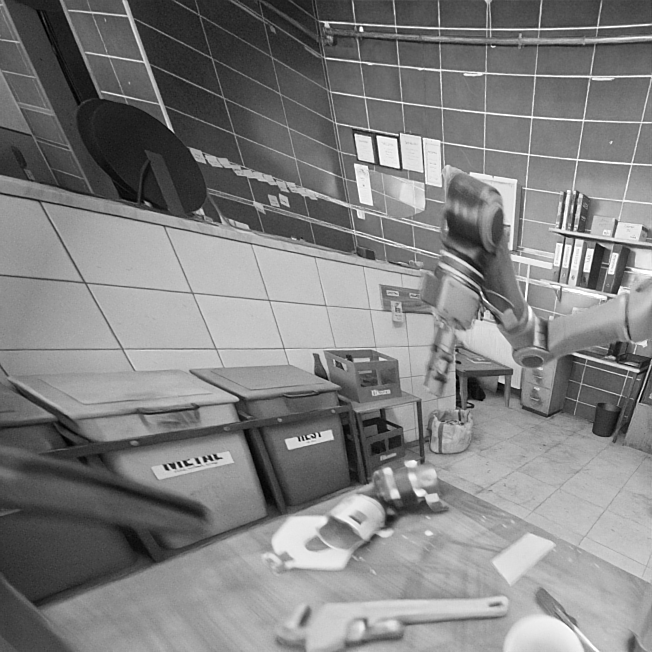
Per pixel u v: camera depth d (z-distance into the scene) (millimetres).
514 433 3259
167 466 1314
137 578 462
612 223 2965
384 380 2098
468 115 3381
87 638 399
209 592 457
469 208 454
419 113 3588
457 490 739
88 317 1314
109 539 1286
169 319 1457
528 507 2222
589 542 2020
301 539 537
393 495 590
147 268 1374
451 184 455
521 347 745
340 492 1913
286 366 1757
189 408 1258
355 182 4235
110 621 416
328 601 467
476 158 3482
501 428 3306
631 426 3348
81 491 156
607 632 496
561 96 2999
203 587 462
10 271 1178
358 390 1844
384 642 430
